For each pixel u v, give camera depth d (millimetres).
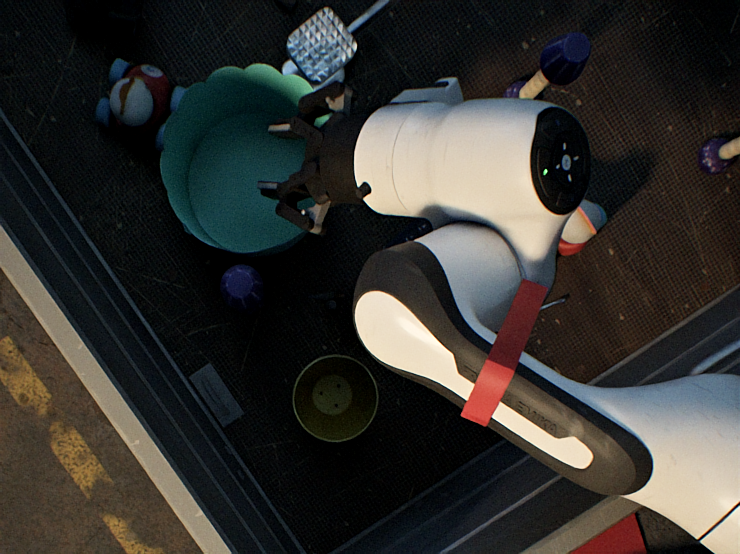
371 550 888
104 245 897
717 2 862
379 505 954
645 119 882
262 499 935
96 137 877
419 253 544
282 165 881
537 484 751
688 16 864
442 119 555
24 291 593
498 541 687
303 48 783
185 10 855
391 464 946
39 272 593
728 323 826
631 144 886
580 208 819
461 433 940
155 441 615
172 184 808
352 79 870
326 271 906
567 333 922
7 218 599
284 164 881
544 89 875
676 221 901
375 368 926
